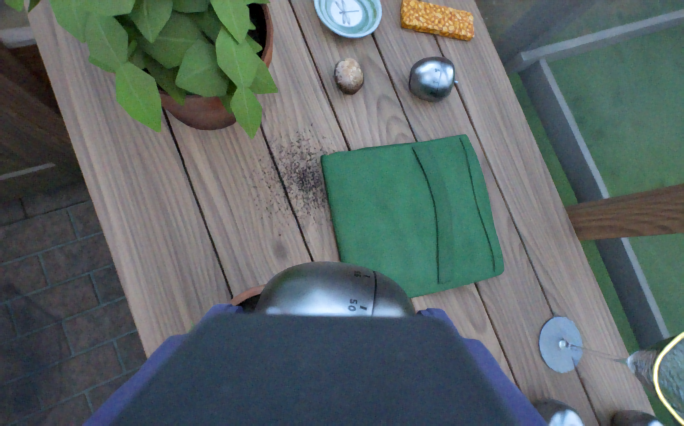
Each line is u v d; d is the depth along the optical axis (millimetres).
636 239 1648
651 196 468
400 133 501
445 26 536
